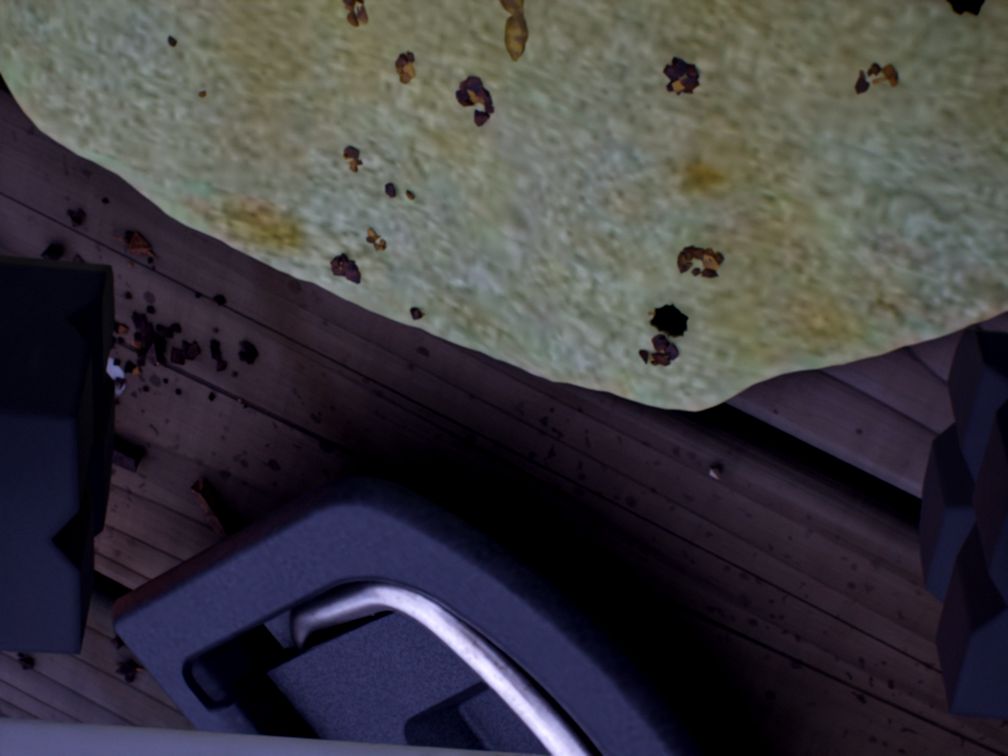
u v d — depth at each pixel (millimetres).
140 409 368
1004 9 270
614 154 301
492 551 327
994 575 144
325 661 359
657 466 332
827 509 324
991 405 149
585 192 306
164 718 402
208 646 358
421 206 325
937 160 284
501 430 340
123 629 364
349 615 350
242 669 368
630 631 349
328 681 361
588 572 347
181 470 371
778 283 303
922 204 289
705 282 306
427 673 351
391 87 314
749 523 330
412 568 332
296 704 367
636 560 342
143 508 379
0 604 148
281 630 370
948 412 308
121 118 332
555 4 295
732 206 300
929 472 161
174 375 362
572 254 313
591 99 299
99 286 148
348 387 348
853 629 331
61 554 145
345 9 309
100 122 333
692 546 336
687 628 344
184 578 353
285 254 339
